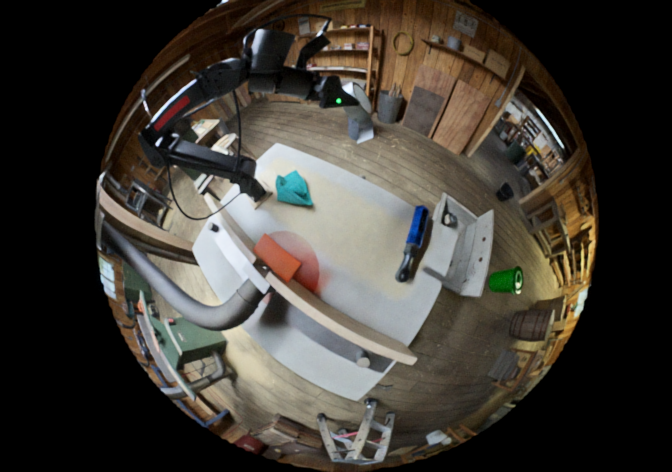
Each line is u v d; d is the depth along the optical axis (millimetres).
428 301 290
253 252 269
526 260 1026
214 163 218
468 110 1130
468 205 1412
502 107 697
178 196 1606
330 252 345
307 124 2034
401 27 544
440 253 337
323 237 360
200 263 319
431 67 954
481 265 732
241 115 2660
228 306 192
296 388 665
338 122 2024
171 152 121
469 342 772
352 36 935
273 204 399
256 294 232
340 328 203
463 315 926
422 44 685
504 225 1289
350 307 294
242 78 109
